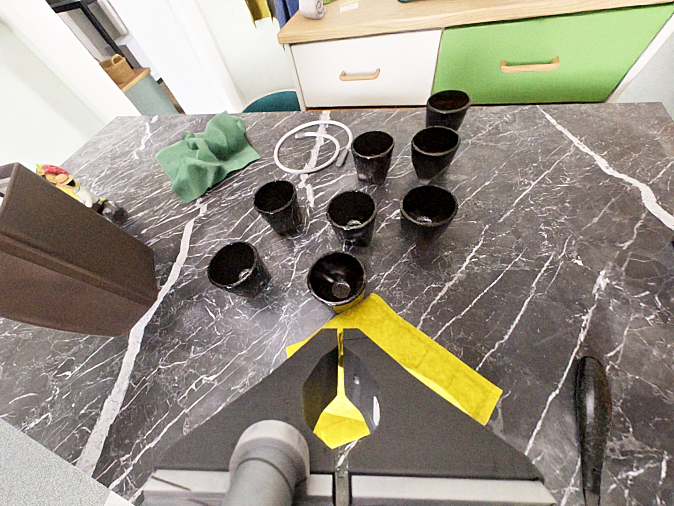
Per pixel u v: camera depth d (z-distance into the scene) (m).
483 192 0.366
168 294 0.376
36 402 0.324
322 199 0.420
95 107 1.738
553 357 0.246
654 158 0.342
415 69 0.591
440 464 0.053
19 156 1.497
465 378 0.249
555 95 0.553
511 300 0.281
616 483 0.196
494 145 0.411
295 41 0.606
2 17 1.331
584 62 0.494
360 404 0.100
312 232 0.387
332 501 0.052
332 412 0.206
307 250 0.370
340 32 0.563
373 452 0.056
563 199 0.335
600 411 0.207
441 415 0.067
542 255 0.301
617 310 0.257
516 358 0.251
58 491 0.924
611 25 0.443
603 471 0.201
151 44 1.729
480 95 0.597
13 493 0.949
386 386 0.080
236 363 0.302
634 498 0.190
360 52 0.595
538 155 0.383
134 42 2.280
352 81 0.657
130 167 0.596
